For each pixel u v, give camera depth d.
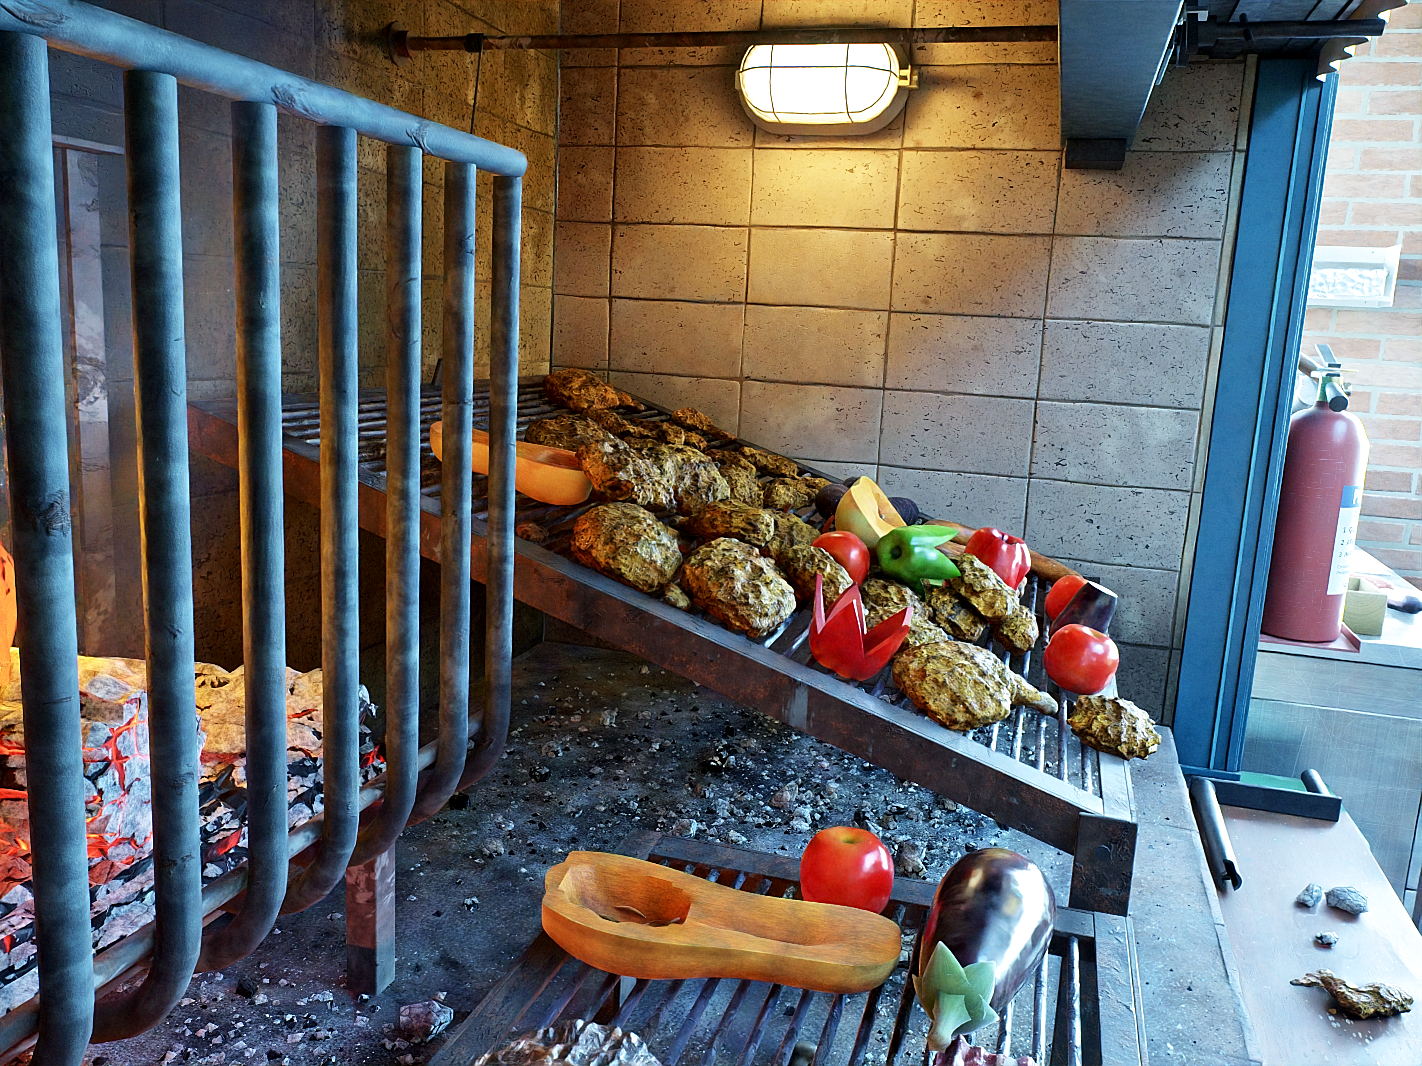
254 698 0.643
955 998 0.687
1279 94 1.617
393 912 1.003
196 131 1.147
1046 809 0.909
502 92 1.737
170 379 0.546
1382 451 3.050
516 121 1.790
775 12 1.796
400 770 0.797
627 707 1.741
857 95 1.691
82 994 0.531
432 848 1.259
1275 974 1.213
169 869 0.588
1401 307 2.985
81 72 1.009
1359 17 1.390
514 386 0.891
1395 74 2.906
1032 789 0.909
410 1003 0.985
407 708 0.790
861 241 1.815
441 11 1.553
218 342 1.206
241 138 0.588
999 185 1.742
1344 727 2.097
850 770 1.531
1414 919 2.076
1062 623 1.335
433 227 1.588
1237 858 1.483
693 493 1.284
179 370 0.549
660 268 1.915
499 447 0.894
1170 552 1.757
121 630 1.119
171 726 0.574
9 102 0.455
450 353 0.813
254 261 0.600
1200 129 1.654
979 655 1.049
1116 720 1.049
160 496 0.553
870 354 1.839
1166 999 1.052
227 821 0.769
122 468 1.099
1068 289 1.739
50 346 0.478
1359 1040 1.105
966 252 1.771
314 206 1.336
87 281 0.992
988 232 1.758
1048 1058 0.948
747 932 0.768
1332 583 1.792
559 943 0.760
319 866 0.739
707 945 0.731
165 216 0.533
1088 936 0.844
